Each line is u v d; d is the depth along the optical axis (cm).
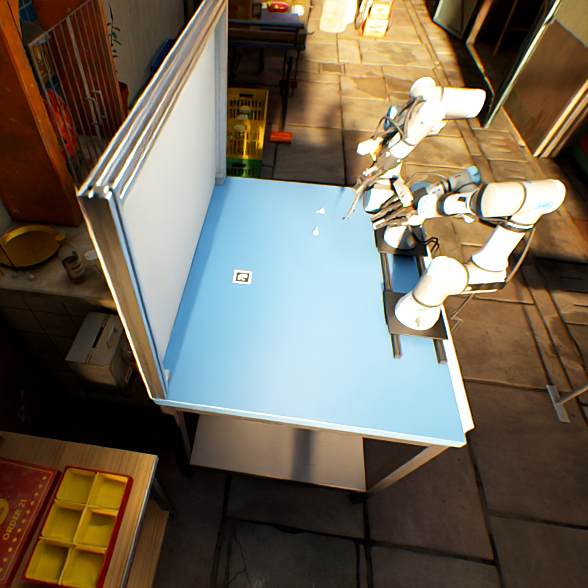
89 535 87.1
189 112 102.1
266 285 127.0
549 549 158.2
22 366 156.9
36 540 82.7
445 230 280.7
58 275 122.7
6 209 135.1
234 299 123.1
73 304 126.5
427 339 114.6
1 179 124.2
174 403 102.4
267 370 107.5
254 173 291.8
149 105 67.1
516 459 180.4
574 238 278.0
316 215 149.8
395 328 113.6
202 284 126.9
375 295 125.0
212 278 128.6
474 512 166.2
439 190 109.9
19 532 85.2
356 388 104.4
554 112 325.3
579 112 311.6
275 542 158.3
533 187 82.5
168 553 155.5
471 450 183.1
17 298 128.7
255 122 260.0
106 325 120.1
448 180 105.2
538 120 344.5
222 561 154.2
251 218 148.1
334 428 100.3
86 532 87.3
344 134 364.8
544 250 269.0
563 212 295.8
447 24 539.7
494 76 452.3
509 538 160.5
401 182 111.5
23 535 84.8
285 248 138.1
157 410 192.8
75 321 135.1
